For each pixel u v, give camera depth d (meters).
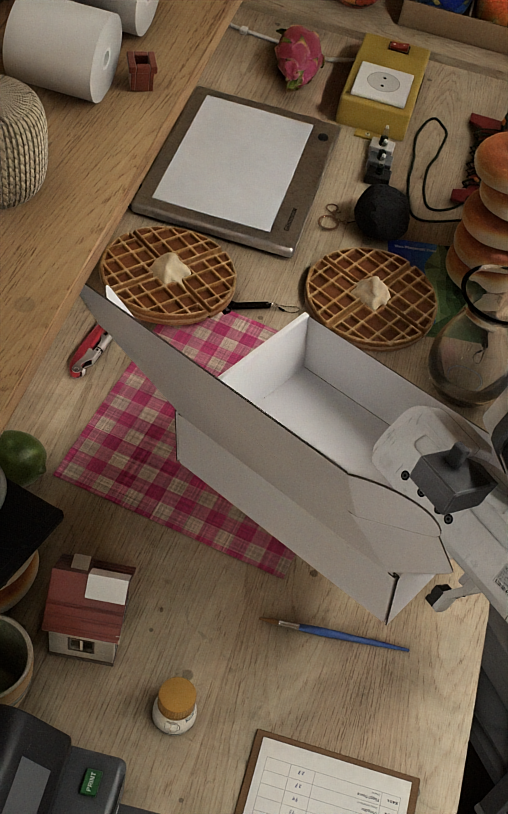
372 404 1.115
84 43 0.792
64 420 1.242
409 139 1.656
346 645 1.112
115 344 1.323
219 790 1.003
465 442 0.858
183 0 0.948
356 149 1.624
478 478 0.792
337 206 1.530
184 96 0.875
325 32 1.809
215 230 1.446
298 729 1.049
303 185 1.522
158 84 0.868
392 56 1.698
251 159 1.541
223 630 1.104
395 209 1.454
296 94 1.690
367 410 1.126
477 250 1.399
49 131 0.814
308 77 1.659
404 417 0.889
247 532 1.179
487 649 1.837
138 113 0.842
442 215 1.555
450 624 1.143
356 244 1.493
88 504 1.177
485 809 1.837
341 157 1.607
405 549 0.813
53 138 0.810
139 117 0.839
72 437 1.229
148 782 0.999
